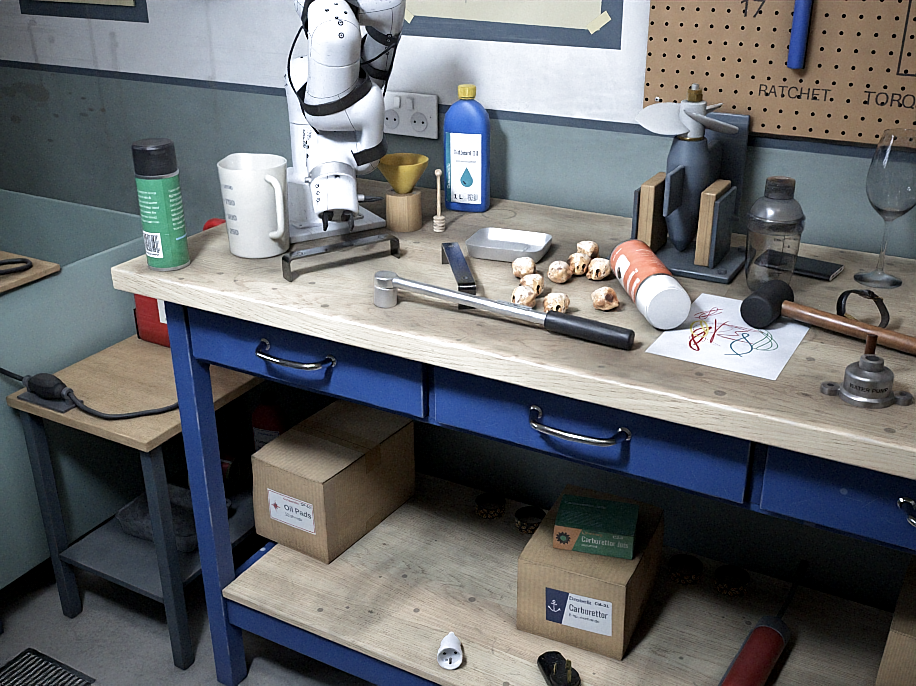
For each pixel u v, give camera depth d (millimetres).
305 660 2042
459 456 2255
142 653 2065
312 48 1460
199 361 1688
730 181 1554
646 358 1264
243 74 2156
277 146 2183
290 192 1733
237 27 2117
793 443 1119
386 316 1397
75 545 2119
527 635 1747
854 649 1709
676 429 1252
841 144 1605
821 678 1646
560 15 1756
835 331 1312
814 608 1808
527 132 1872
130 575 2024
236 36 2128
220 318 1589
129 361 2084
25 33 2445
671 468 1276
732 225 1587
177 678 1998
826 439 1098
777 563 1949
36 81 2488
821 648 1712
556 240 1698
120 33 2289
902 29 1481
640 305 1345
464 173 1821
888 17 1484
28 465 2051
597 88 1773
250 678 1996
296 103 1679
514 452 2172
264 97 2151
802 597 1836
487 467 2226
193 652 2066
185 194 2377
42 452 2000
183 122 2294
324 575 1906
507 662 1686
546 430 1298
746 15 1581
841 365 1242
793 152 1646
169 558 1906
